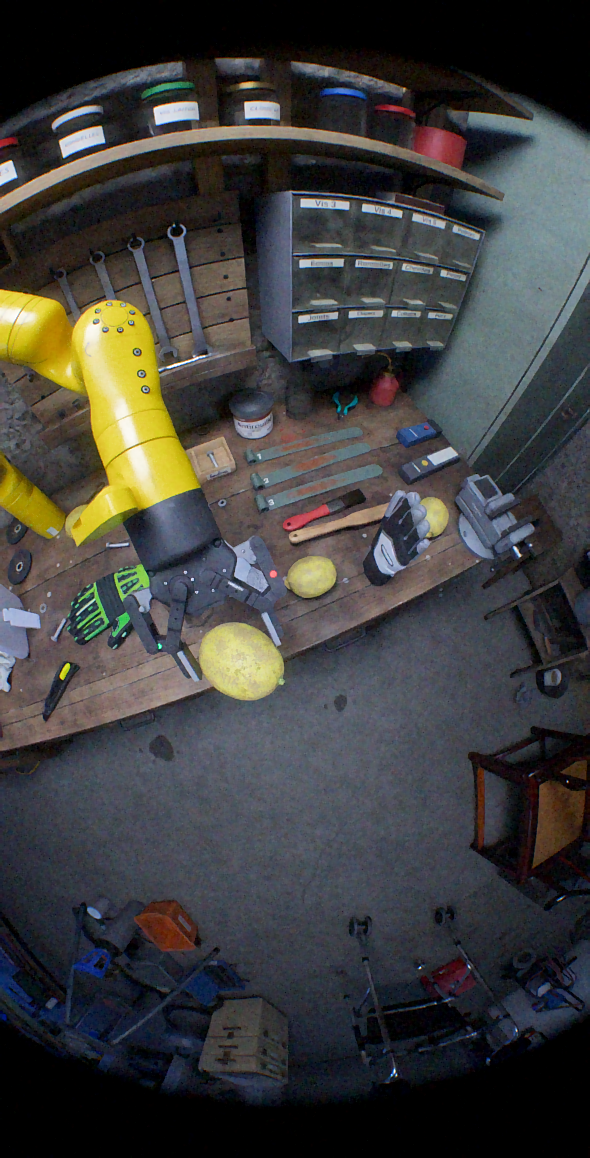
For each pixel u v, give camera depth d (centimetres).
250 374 67.0
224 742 125.1
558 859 55.0
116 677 52.3
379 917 86.1
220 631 28.6
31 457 54.9
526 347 38.4
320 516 62.7
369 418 74.8
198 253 30.2
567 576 99.1
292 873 100.3
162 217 21.2
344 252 28.8
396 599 57.7
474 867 93.4
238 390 70.3
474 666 135.3
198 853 103.5
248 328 49.4
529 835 63.7
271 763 121.9
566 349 34.6
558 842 59.3
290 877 99.3
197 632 55.6
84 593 55.4
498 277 32.1
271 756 123.1
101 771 116.4
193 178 17.4
